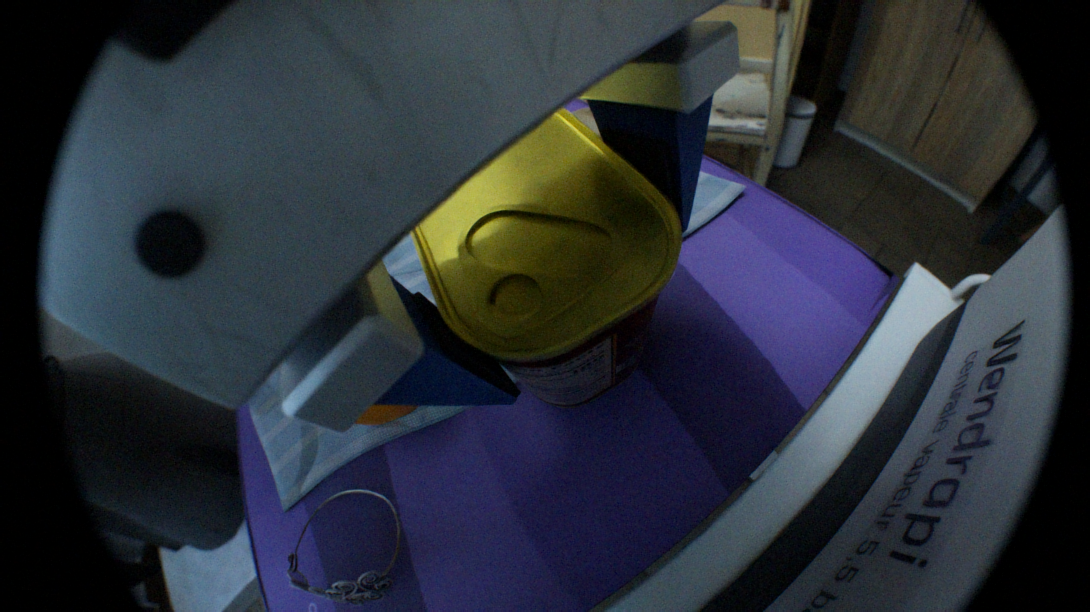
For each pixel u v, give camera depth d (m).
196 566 0.239
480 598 0.098
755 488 0.111
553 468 0.121
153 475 0.196
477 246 0.077
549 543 0.106
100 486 0.147
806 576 0.062
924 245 0.923
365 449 0.138
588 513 0.110
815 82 1.352
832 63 1.240
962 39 0.610
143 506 0.184
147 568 0.344
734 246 0.161
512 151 0.092
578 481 0.117
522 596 0.098
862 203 1.088
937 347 0.089
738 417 0.118
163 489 0.202
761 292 0.143
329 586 0.106
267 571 0.114
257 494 0.138
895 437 0.079
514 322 0.064
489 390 0.071
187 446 0.236
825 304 0.133
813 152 1.298
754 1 0.508
